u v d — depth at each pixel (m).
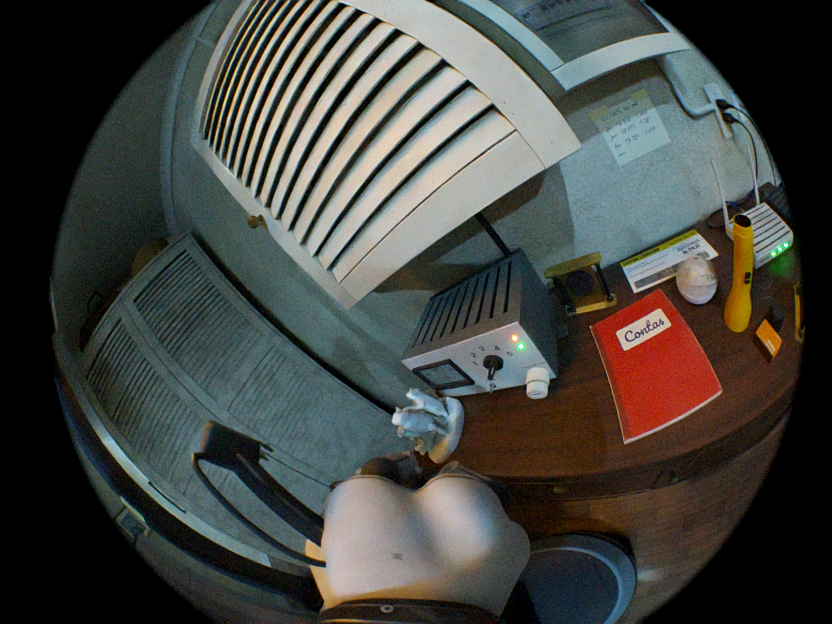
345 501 0.063
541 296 0.393
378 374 1.139
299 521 0.054
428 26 0.100
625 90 0.158
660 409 0.162
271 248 0.739
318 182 0.279
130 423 0.305
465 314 0.387
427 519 0.059
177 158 0.508
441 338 0.388
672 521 0.215
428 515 0.061
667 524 0.225
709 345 0.141
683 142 0.151
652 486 0.319
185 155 0.492
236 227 0.723
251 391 0.876
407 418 0.346
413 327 0.778
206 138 0.238
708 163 0.133
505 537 0.052
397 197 0.266
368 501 0.063
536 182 0.362
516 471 0.266
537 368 0.322
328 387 1.175
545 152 0.169
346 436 1.135
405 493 0.072
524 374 0.344
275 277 0.862
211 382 0.744
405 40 0.119
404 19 0.094
